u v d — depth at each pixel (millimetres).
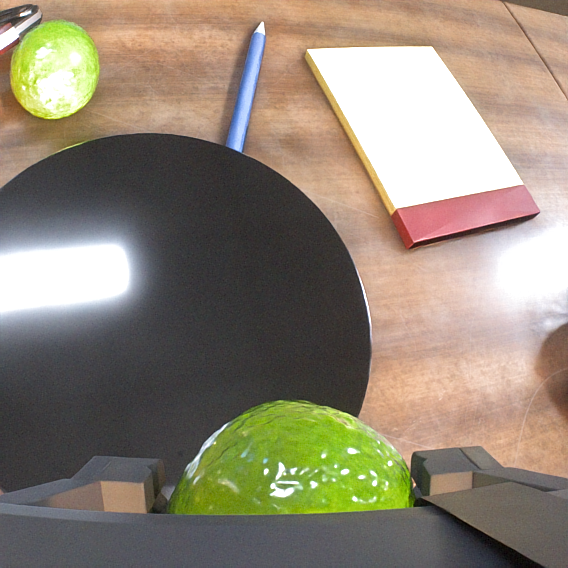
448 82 375
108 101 300
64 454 209
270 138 317
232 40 349
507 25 459
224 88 327
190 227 265
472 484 97
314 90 345
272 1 380
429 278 300
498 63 421
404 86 359
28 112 284
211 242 264
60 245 246
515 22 467
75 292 238
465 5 454
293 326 256
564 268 333
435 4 439
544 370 293
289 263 270
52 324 230
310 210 285
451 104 364
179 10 351
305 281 267
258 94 331
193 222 267
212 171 281
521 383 285
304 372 248
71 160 265
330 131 332
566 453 272
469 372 280
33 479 201
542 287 320
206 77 327
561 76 444
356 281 274
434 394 269
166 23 342
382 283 291
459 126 355
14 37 254
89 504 94
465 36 427
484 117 380
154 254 255
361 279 289
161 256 255
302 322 258
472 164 341
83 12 330
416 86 363
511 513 55
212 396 234
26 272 236
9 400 212
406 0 429
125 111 300
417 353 277
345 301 268
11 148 271
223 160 286
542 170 372
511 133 381
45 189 255
